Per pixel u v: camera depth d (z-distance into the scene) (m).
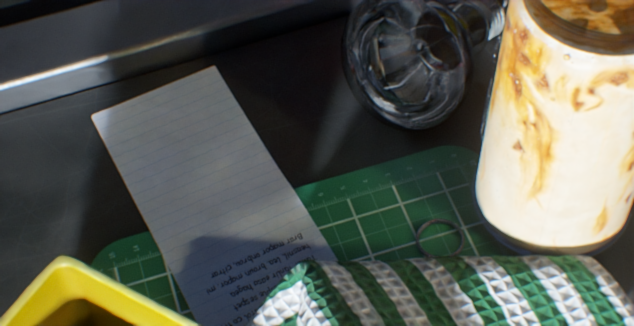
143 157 0.636
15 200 0.624
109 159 0.637
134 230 0.607
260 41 0.685
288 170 0.624
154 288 0.580
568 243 0.553
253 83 0.665
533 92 0.486
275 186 0.615
